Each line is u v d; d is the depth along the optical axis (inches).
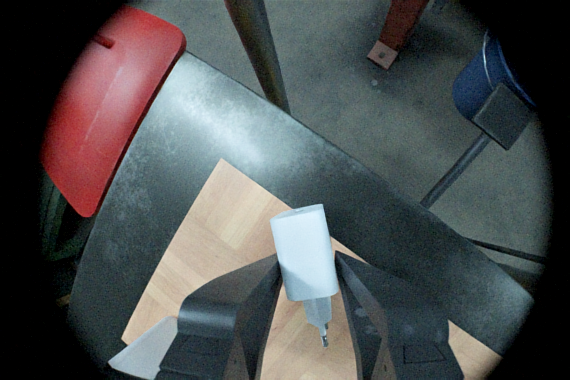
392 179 25.22
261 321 4.03
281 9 25.62
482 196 23.91
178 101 6.45
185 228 6.61
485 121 13.88
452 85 23.60
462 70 22.24
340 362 6.23
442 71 23.65
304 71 25.77
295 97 26.10
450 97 23.74
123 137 11.72
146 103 11.53
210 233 6.51
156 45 10.78
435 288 5.79
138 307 7.06
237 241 6.41
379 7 24.07
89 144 11.59
